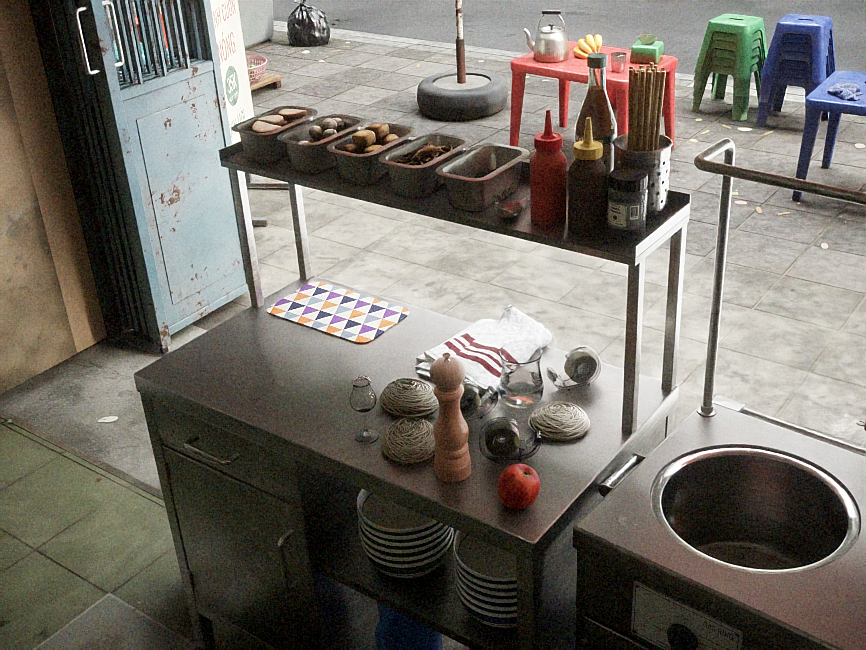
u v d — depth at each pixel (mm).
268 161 2011
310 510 1880
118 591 2548
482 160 1852
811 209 4322
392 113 5740
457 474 1652
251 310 2207
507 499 1567
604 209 1636
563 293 3785
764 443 1706
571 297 3756
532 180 1663
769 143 5025
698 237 4144
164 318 3480
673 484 1672
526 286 3849
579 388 1878
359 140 1881
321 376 1960
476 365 1902
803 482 1662
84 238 3488
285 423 1829
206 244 3628
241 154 2069
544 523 1561
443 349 1977
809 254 3959
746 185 4582
